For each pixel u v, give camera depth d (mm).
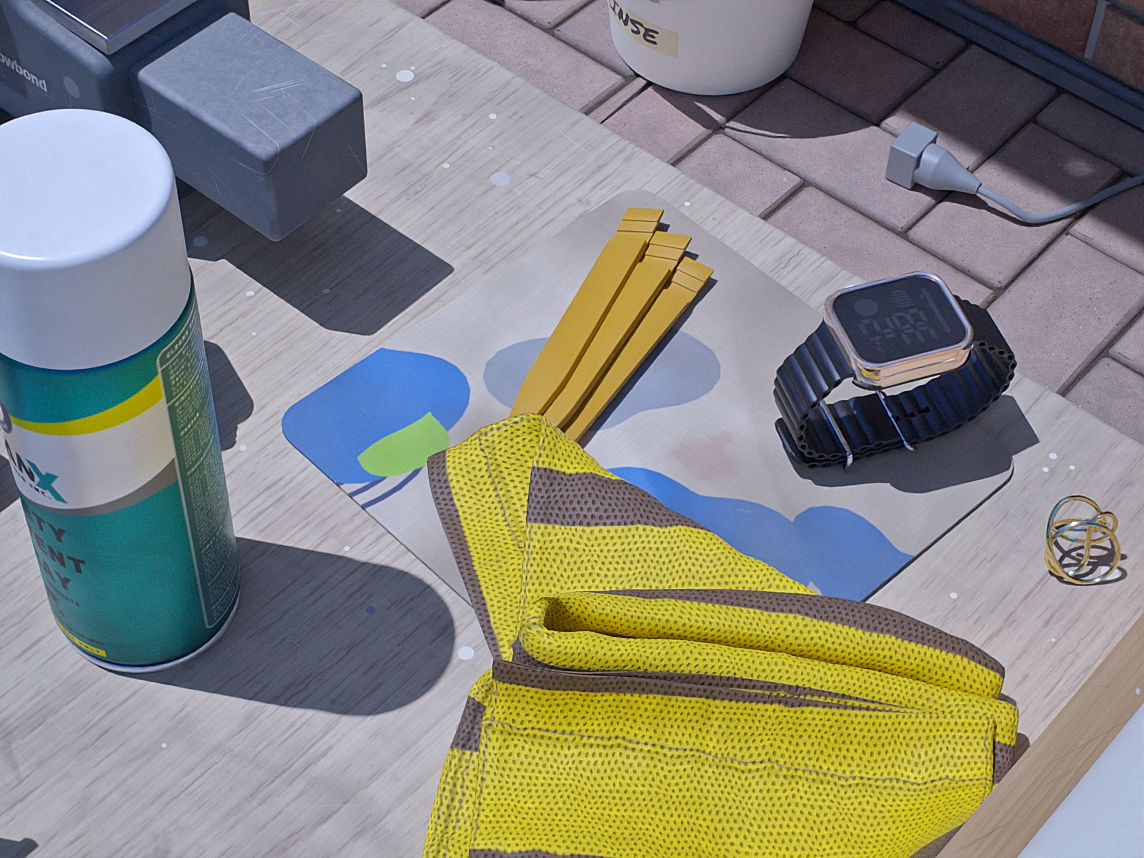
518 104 860
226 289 790
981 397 738
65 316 551
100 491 606
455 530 713
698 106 2191
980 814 572
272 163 721
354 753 661
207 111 731
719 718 648
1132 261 2060
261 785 653
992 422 755
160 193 554
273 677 679
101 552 628
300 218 750
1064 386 1954
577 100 2194
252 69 746
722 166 2132
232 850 639
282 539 715
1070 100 2210
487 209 820
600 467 716
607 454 739
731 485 731
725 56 2149
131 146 565
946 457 741
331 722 669
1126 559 717
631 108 2187
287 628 691
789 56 2207
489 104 860
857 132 2170
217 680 678
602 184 831
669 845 627
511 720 645
